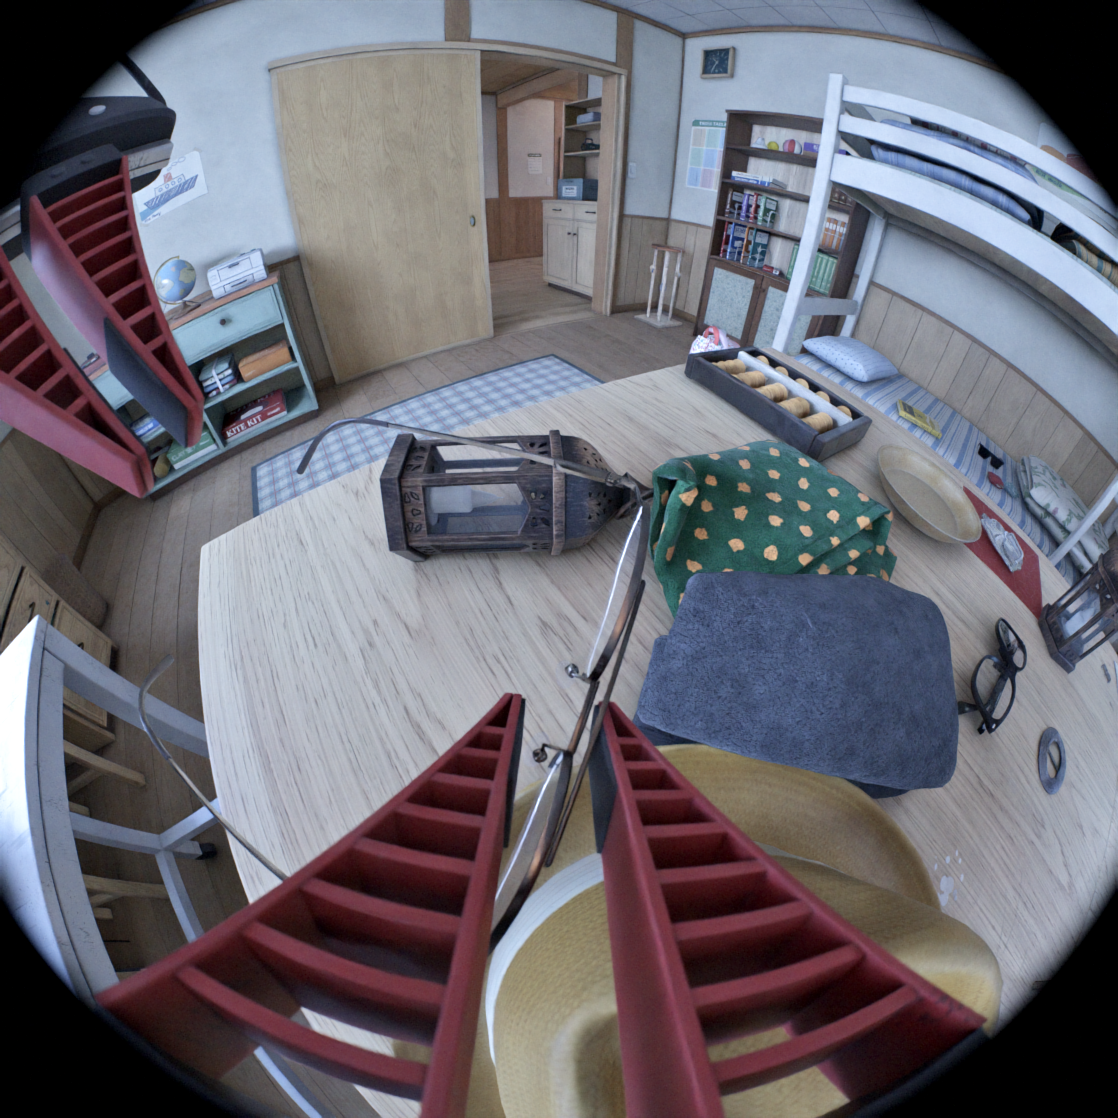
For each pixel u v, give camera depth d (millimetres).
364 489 301
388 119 1100
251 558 252
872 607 170
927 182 545
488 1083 62
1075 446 788
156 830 547
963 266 974
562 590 241
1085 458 744
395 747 176
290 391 1882
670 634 183
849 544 230
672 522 222
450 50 898
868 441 378
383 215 1501
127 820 528
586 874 119
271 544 262
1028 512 846
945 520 288
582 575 248
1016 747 139
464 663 208
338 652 208
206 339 1158
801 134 1211
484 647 215
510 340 2398
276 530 271
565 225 2768
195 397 51
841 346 1354
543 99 3016
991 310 961
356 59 741
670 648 180
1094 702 129
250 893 112
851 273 1551
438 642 216
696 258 2442
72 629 647
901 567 253
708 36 1024
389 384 2018
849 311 1619
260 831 135
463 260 1940
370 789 160
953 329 1216
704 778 162
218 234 1072
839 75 467
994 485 930
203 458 1493
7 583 382
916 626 164
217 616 217
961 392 1338
